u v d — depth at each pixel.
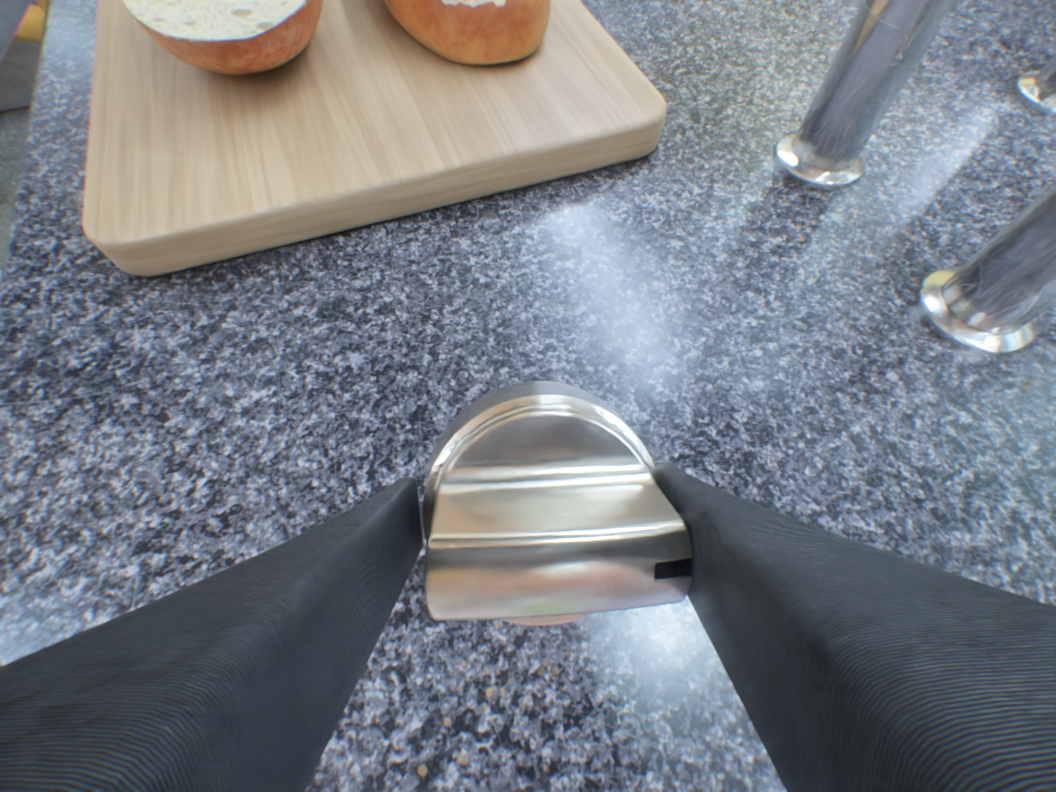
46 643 0.136
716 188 0.233
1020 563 0.151
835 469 0.165
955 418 0.175
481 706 0.131
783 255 0.212
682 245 0.214
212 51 0.198
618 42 0.294
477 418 0.091
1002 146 0.252
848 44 0.197
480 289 0.200
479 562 0.071
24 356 0.180
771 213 0.225
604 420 0.093
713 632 0.067
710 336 0.191
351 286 0.199
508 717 0.130
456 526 0.074
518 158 0.214
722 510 0.070
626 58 0.249
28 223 0.213
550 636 0.139
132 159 0.204
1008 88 0.279
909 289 0.204
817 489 0.162
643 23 0.306
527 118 0.223
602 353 0.186
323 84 0.233
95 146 0.208
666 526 0.075
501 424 0.087
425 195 0.213
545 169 0.224
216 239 0.194
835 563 0.052
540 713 0.130
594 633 0.140
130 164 0.203
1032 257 0.162
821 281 0.206
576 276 0.204
